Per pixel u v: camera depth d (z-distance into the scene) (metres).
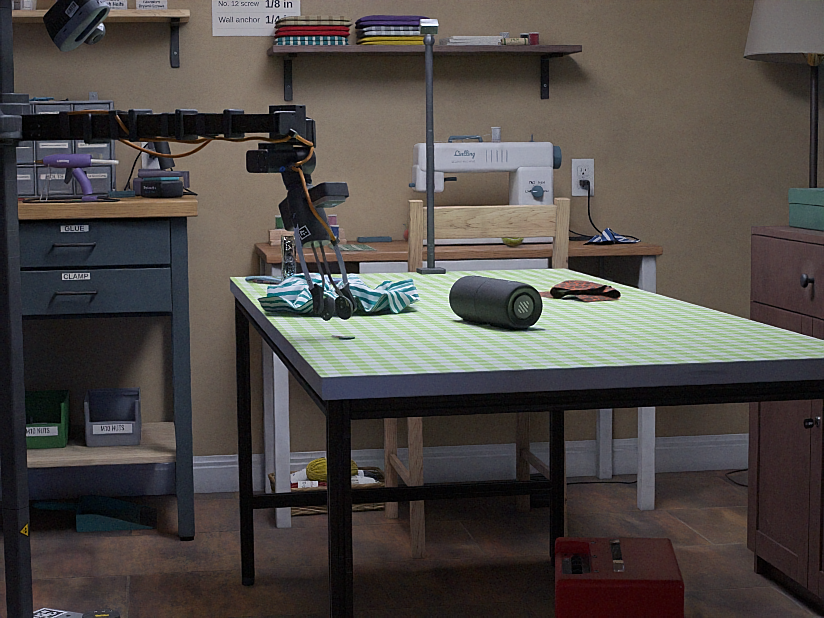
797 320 3.511
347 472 2.190
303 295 2.959
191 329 4.767
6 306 2.891
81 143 4.476
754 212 5.009
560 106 4.876
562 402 2.239
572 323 2.751
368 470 4.880
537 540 4.198
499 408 2.221
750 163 4.991
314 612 3.576
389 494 3.846
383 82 4.783
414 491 3.850
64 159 4.162
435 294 3.287
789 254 3.546
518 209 3.968
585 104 4.888
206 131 2.607
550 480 3.933
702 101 4.946
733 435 5.066
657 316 2.844
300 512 4.492
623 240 4.545
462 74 4.818
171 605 3.638
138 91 4.672
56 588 3.783
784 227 3.705
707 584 3.763
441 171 4.534
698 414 5.047
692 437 5.045
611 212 4.935
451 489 3.867
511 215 3.969
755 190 5.002
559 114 4.878
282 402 4.322
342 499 2.199
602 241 4.476
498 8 4.815
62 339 4.709
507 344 2.480
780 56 4.945
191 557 4.059
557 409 2.237
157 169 4.633
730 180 4.986
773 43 4.625
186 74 4.689
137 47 4.658
